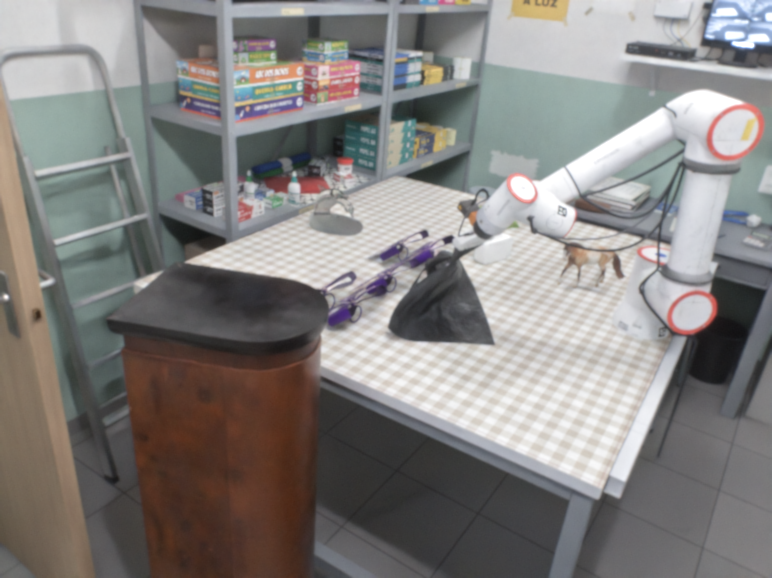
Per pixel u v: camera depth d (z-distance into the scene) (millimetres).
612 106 3173
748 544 2216
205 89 2152
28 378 1407
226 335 1103
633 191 3026
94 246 2283
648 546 2175
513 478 2419
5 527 1905
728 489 2453
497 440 1288
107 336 2453
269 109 2252
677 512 2325
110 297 2408
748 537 2244
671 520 2288
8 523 1873
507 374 1503
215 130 2100
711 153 1344
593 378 1514
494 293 1877
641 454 2597
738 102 1309
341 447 2503
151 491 1314
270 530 1317
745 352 2728
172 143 2425
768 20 2577
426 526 2181
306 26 2830
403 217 2387
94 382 2469
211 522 1321
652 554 2146
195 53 2386
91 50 2027
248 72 2122
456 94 3616
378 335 1617
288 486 1284
